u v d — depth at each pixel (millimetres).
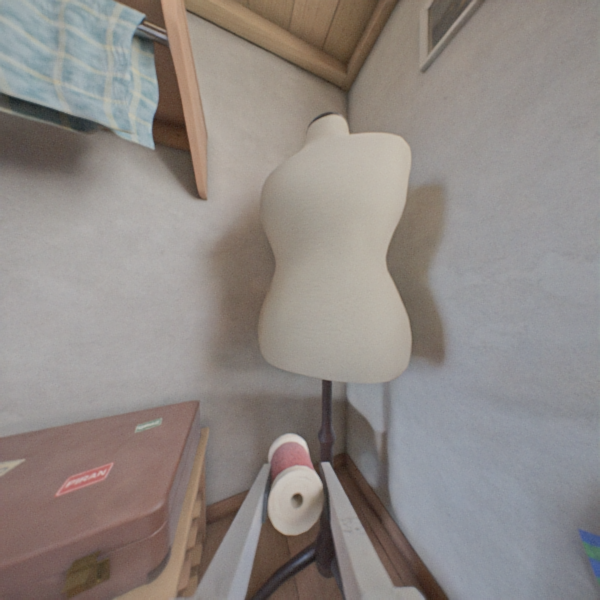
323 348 309
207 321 603
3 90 247
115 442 394
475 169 373
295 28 629
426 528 475
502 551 338
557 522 280
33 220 453
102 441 397
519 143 315
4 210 436
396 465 563
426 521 475
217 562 51
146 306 541
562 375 275
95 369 501
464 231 392
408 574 495
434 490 455
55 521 258
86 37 280
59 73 270
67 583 222
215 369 615
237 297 638
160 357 556
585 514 257
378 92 624
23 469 334
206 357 604
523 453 313
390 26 574
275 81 676
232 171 625
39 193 457
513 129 322
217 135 606
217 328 615
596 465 249
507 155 329
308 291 337
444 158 428
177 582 272
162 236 553
